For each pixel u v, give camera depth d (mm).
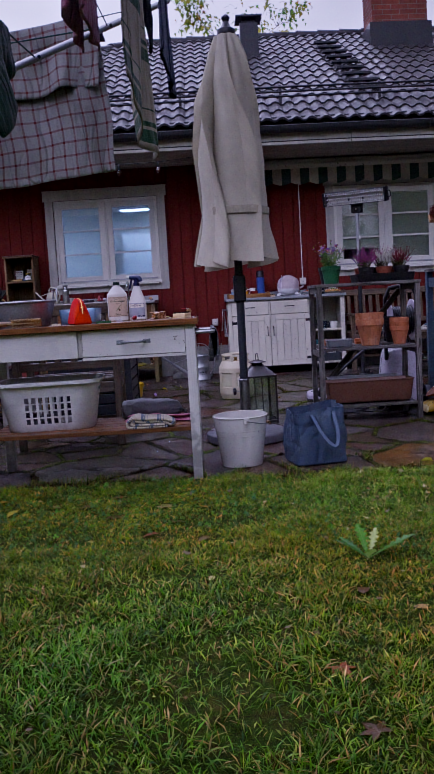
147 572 2386
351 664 1733
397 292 5265
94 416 3772
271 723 1510
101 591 2261
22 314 3673
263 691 1640
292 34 12021
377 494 3188
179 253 8706
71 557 2609
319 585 2200
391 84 8716
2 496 3461
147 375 8868
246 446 3812
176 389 7437
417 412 4993
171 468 3922
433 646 1797
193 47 11569
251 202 4287
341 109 7854
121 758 1410
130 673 1737
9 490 3590
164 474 3795
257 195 4292
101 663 1770
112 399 5617
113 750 1446
